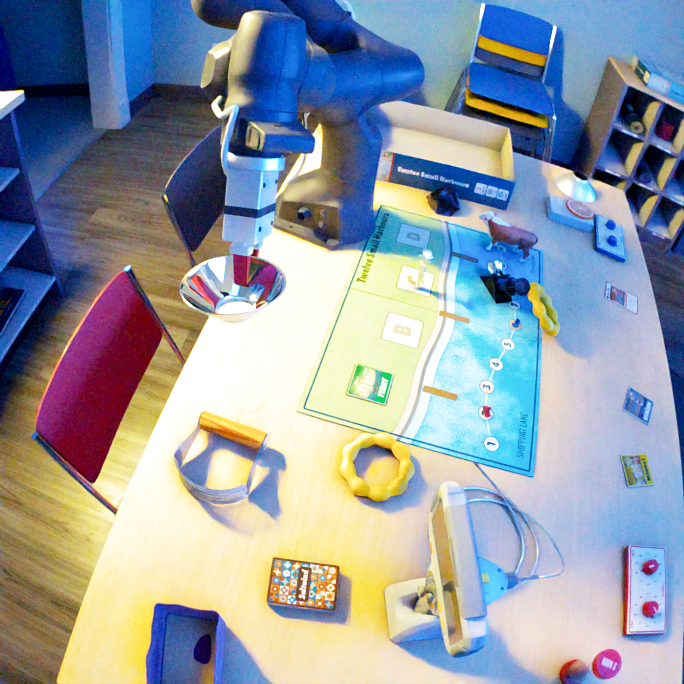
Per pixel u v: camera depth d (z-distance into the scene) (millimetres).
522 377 906
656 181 2294
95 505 1421
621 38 1987
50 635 1158
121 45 2281
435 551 535
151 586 636
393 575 686
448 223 1139
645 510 771
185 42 2579
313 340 909
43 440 733
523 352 941
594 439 847
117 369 934
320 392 846
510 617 658
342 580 675
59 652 1135
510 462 804
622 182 2325
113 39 2174
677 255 2513
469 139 1366
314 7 789
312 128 2749
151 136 2600
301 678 588
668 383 943
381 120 1377
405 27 2312
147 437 1577
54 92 2937
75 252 2022
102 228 2121
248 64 521
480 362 916
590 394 904
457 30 2256
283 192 1051
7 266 1788
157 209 2220
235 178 592
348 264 1028
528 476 795
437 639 635
